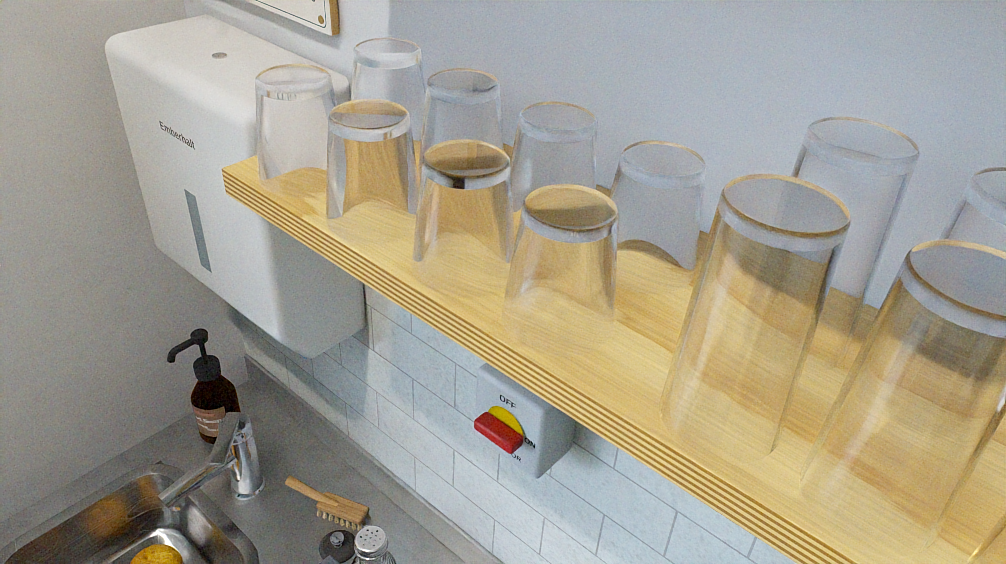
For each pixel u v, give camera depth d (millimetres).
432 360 925
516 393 734
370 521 1131
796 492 391
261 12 871
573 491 843
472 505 1011
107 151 985
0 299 960
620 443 438
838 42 469
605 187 641
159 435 1241
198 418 1200
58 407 1088
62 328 1041
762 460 407
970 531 378
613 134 612
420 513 1113
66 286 1020
